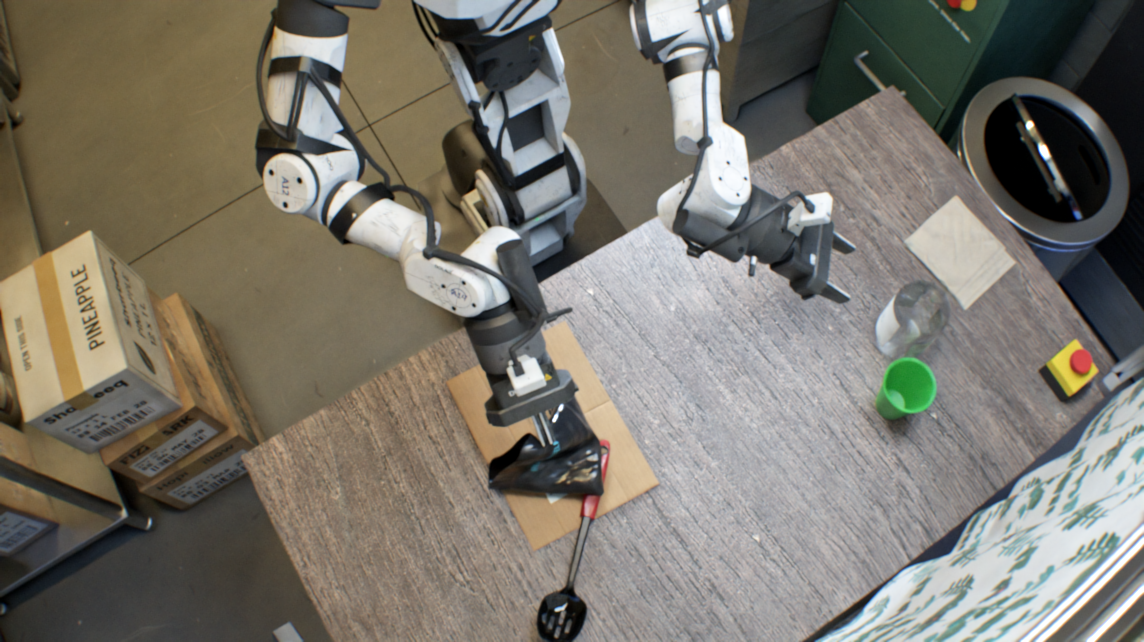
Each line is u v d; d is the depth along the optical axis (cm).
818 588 123.4
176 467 188.2
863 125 152.4
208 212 240.7
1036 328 136.9
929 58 182.1
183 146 249.8
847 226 145.0
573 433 123.1
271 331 226.3
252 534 206.5
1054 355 134.9
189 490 200.1
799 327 138.7
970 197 146.4
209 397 189.4
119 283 166.9
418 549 127.9
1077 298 216.9
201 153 248.4
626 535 127.7
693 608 123.3
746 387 135.4
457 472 132.1
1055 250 148.7
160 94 257.9
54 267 159.1
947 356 135.8
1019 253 142.1
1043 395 132.5
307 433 135.1
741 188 107.5
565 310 108.7
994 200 149.2
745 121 244.8
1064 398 130.1
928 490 127.9
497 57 130.2
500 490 130.9
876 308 139.4
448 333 224.3
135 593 201.1
